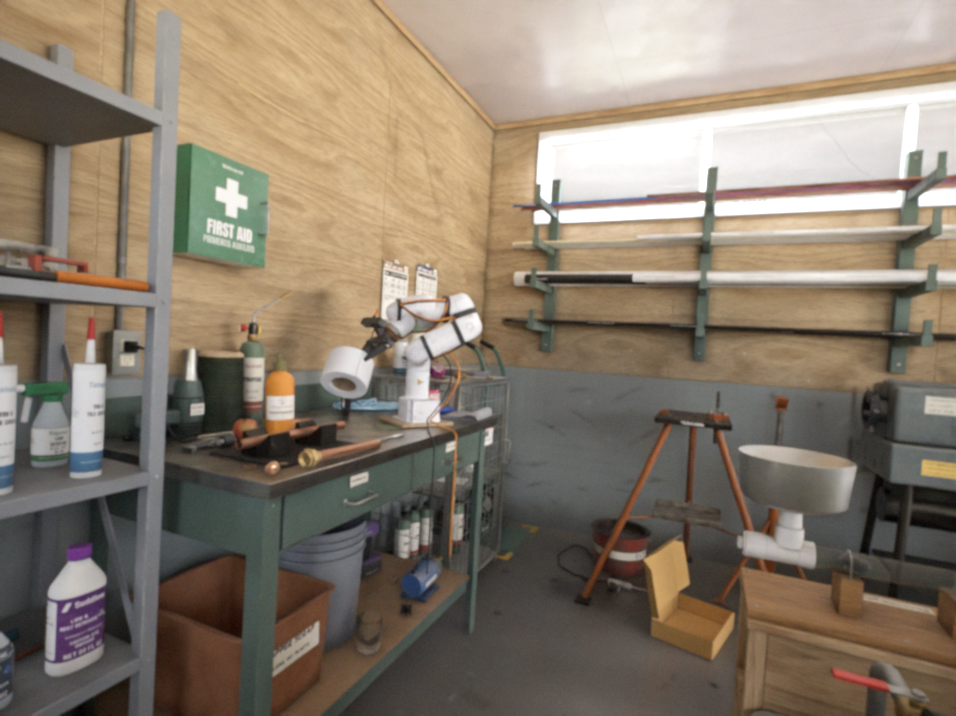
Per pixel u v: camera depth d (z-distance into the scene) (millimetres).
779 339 2794
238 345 1702
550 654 1967
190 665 1231
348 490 1291
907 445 2101
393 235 2478
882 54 2453
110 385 1345
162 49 1016
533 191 3366
